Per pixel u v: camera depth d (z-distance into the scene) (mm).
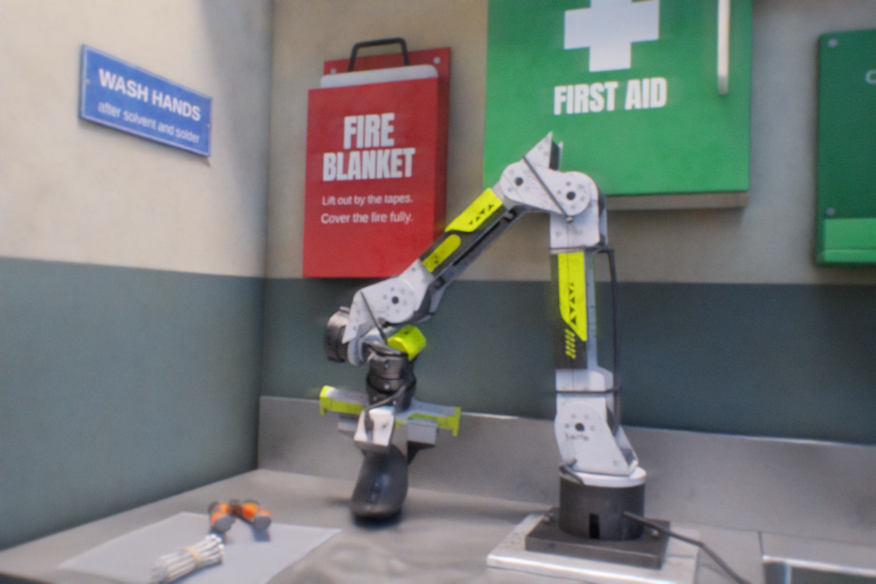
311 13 1242
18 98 819
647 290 1025
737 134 858
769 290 968
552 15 944
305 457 1193
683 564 777
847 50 928
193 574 739
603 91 917
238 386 1194
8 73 807
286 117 1253
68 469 889
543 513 959
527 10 957
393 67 1169
